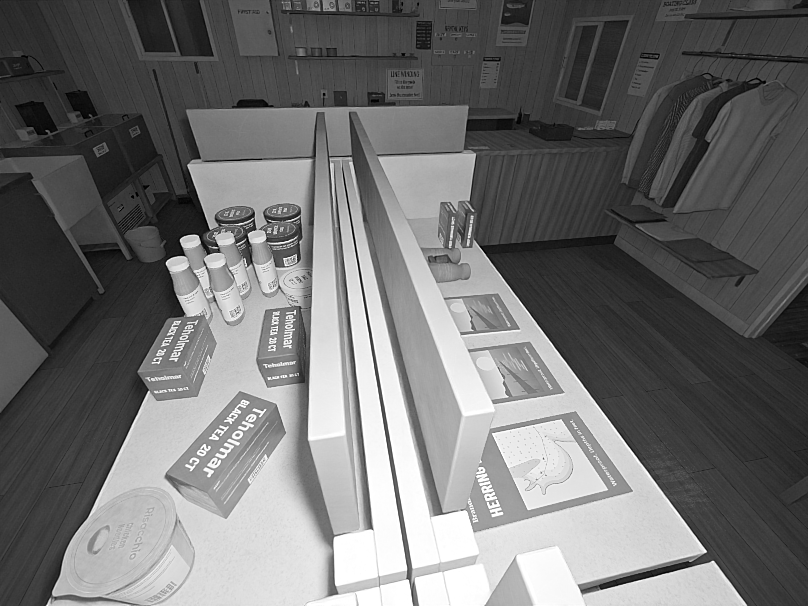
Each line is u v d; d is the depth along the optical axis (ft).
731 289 7.887
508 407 1.918
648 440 5.700
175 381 1.844
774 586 4.201
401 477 0.960
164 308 8.207
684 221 8.800
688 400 6.341
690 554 1.384
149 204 11.475
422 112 3.338
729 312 7.940
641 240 10.113
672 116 7.130
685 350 7.356
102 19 10.327
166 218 12.103
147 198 11.390
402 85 12.762
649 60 9.289
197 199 12.203
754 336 7.655
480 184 9.030
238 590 1.275
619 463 1.675
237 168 3.246
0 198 6.091
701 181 6.999
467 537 0.848
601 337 7.636
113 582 1.015
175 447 1.707
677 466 5.361
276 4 10.828
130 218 10.614
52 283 6.982
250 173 3.292
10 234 6.197
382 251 1.610
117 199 10.088
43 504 4.803
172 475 1.356
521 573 0.449
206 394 1.957
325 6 10.579
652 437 5.743
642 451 5.547
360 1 10.657
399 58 11.656
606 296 8.845
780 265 6.959
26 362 6.311
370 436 1.057
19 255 6.329
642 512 1.504
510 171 8.966
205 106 11.813
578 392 2.006
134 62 11.036
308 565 1.337
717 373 6.863
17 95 8.941
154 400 1.921
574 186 9.572
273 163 3.277
